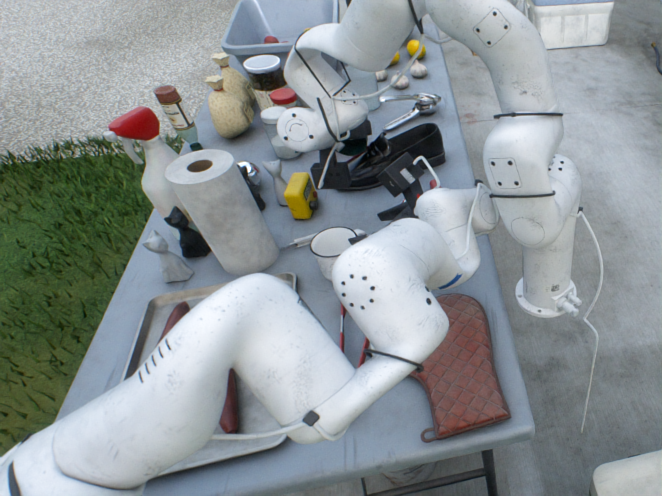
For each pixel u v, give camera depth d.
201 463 0.734
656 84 3.357
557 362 1.783
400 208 0.979
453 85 3.235
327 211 1.171
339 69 1.688
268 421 0.801
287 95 1.300
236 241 0.959
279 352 0.445
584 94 3.217
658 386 1.730
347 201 1.200
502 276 2.067
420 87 1.620
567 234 0.855
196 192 0.867
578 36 3.652
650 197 2.481
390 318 0.509
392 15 0.668
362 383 0.491
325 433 0.462
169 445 0.404
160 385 0.391
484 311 0.958
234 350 0.425
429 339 0.525
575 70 3.460
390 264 0.511
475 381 0.838
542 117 0.689
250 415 0.807
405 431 0.800
